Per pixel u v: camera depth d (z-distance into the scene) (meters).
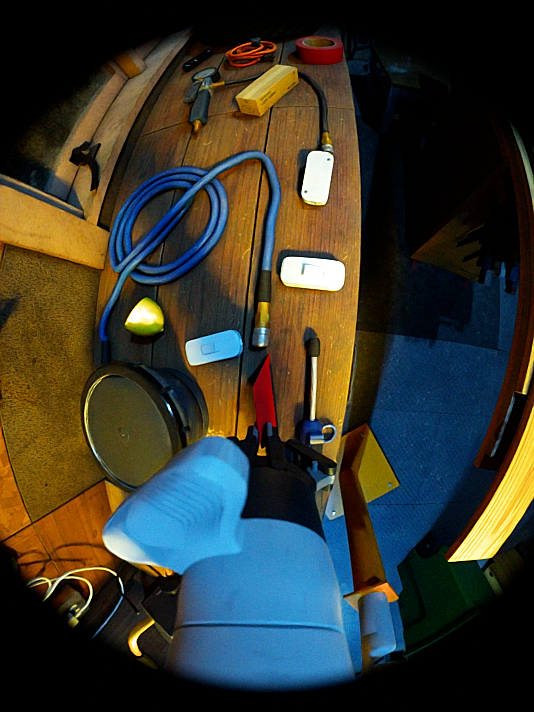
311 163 0.290
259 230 0.337
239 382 0.362
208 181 0.325
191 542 0.073
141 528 0.070
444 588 0.671
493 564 0.894
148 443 0.261
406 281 1.086
